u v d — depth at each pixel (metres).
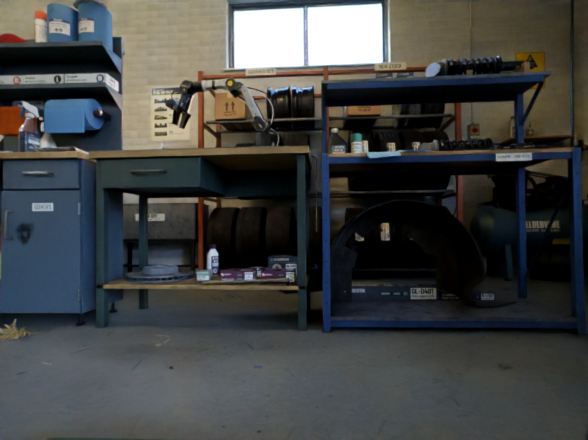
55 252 1.786
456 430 0.852
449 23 3.791
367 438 0.822
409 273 3.738
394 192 3.264
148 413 0.943
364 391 1.059
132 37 4.028
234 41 4.052
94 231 1.887
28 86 2.031
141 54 4.017
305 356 1.355
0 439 0.846
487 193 3.726
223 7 3.964
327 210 1.680
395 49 3.823
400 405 0.973
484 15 3.768
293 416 0.921
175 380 1.147
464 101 2.102
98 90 2.057
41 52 2.067
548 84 3.708
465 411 0.938
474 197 3.734
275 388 1.085
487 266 3.517
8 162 1.813
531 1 3.738
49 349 1.458
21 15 4.123
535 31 3.728
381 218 1.995
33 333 1.663
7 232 1.770
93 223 1.880
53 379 1.167
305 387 1.090
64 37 2.022
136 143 3.998
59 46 1.998
